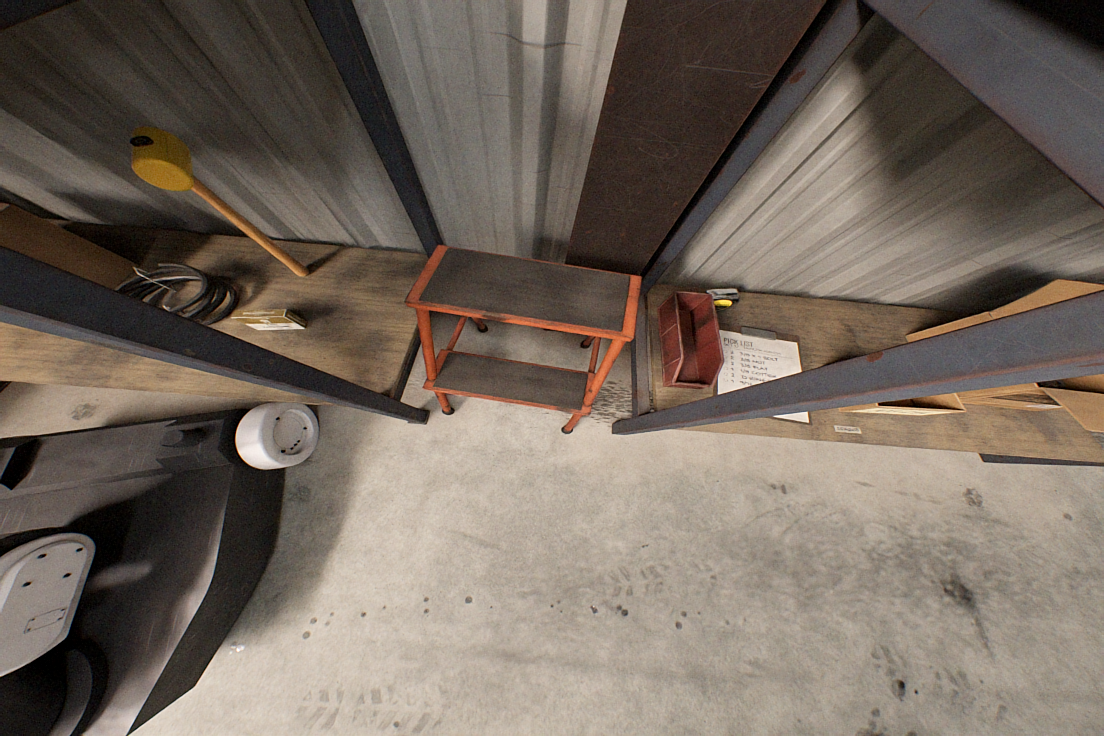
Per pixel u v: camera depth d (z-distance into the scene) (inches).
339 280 29.84
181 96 20.26
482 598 26.50
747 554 29.42
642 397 28.18
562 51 16.54
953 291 35.08
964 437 27.74
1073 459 27.48
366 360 26.10
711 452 33.80
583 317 18.66
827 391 10.10
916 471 34.36
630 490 31.40
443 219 28.91
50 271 6.66
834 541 30.46
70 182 28.46
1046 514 33.11
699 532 30.02
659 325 31.02
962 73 7.96
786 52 11.75
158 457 22.74
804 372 11.06
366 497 29.50
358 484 29.97
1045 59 6.58
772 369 29.55
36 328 7.28
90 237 30.24
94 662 18.35
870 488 33.14
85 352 24.77
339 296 28.97
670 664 25.31
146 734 21.67
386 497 29.61
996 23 7.45
